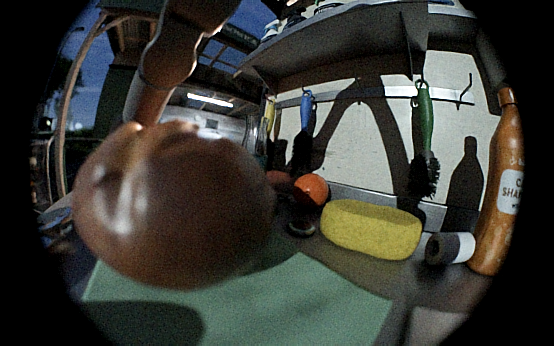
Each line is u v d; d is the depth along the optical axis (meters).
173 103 3.987
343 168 0.311
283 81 0.462
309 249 0.151
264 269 0.111
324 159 0.349
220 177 0.063
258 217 0.071
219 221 0.052
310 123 0.381
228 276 0.055
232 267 0.054
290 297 0.077
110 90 0.911
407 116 0.198
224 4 0.068
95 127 0.843
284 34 0.246
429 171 0.127
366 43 0.200
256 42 1.560
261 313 0.060
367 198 0.254
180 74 0.111
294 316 0.057
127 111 0.106
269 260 0.126
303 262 0.124
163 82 0.105
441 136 0.143
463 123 0.097
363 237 0.133
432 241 0.085
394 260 0.105
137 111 0.111
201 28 0.086
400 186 0.212
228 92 2.582
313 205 0.268
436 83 0.132
